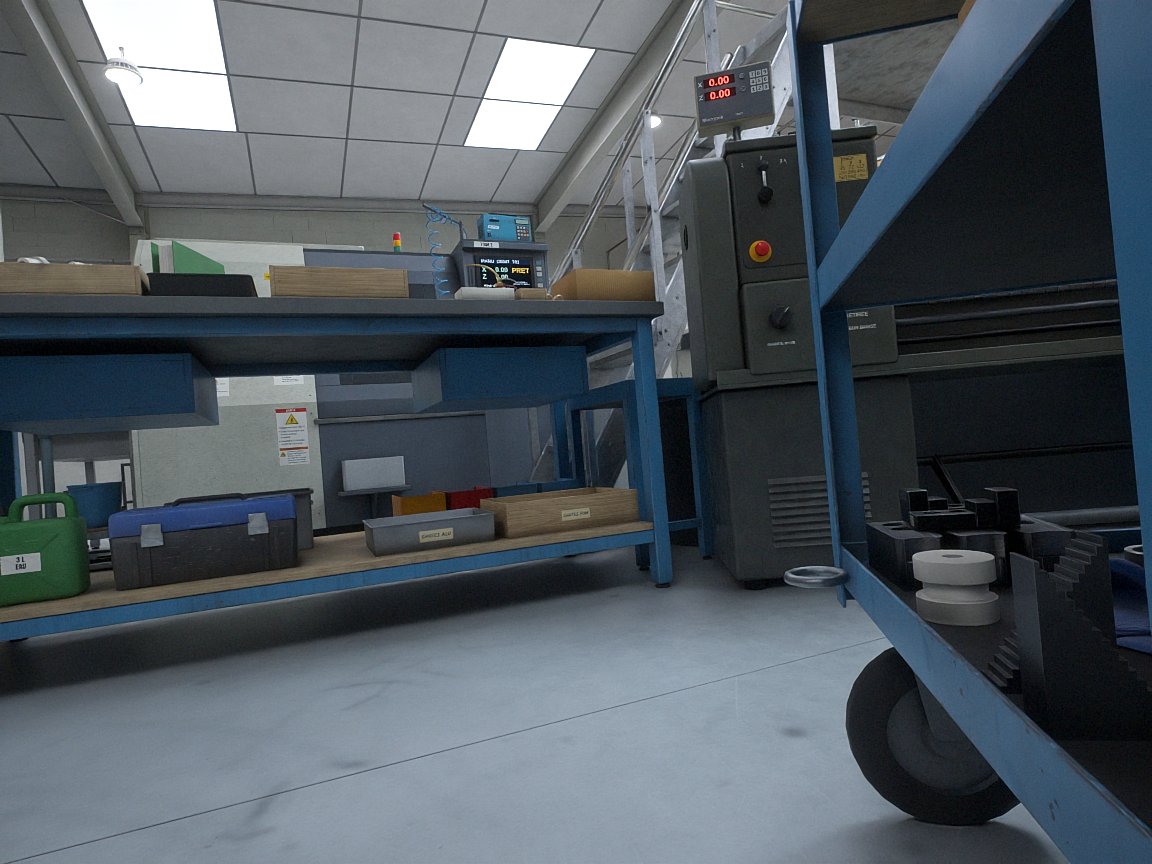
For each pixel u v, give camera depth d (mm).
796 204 1867
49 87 6269
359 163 9370
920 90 5089
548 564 2542
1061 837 277
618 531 1925
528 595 2030
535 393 2118
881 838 707
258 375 2272
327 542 2151
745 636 1445
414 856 744
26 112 7326
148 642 1834
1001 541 629
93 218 9350
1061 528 631
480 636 1618
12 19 5436
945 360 1779
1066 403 2375
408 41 7098
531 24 7128
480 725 1088
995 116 313
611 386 2377
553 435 2702
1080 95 299
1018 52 257
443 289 4168
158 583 1548
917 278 664
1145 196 185
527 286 4274
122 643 1848
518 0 6754
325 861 749
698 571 2178
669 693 1158
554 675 1298
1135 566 512
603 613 1741
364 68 7417
